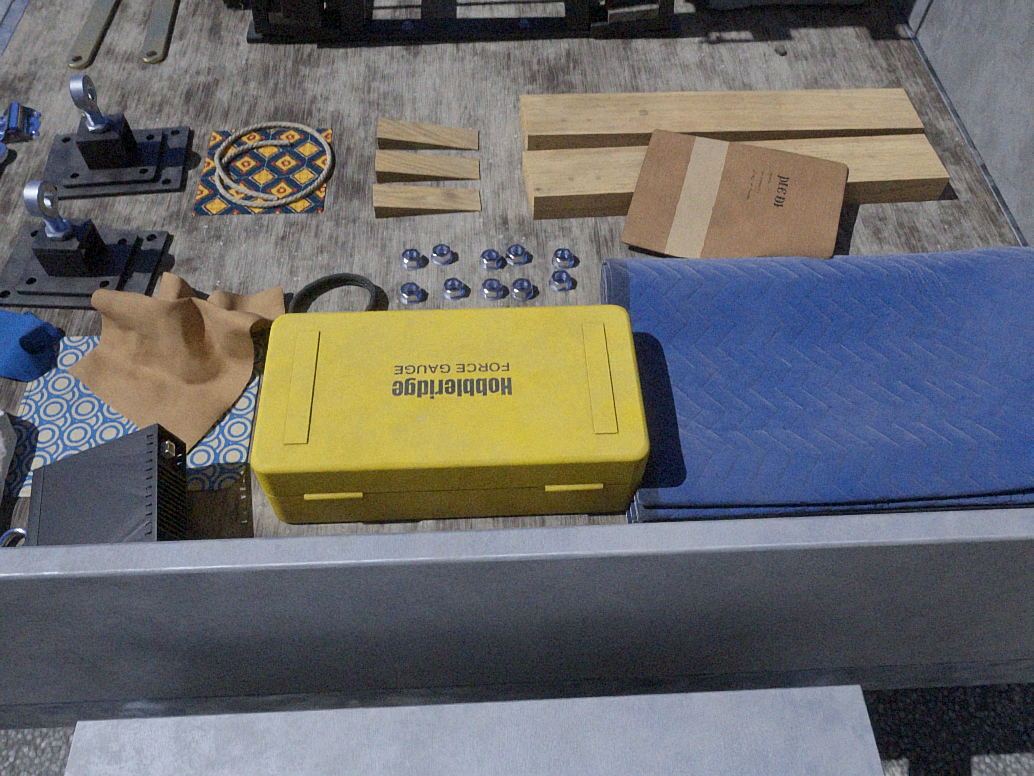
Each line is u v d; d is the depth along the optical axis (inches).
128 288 43.80
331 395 34.84
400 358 35.97
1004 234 47.41
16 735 53.83
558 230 47.08
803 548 23.69
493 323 37.14
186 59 55.58
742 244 45.24
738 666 32.56
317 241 46.33
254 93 53.64
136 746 26.09
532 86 54.45
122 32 57.21
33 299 43.29
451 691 33.43
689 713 26.89
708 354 39.82
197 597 24.42
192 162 49.85
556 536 23.68
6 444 37.49
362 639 28.00
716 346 40.08
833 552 23.99
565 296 44.32
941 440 37.21
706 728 26.64
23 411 39.70
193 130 51.50
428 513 36.32
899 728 54.86
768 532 23.84
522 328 37.00
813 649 31.27
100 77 54.36
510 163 50.19
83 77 44.99
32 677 29.59
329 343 36.38
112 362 41.29
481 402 34.75
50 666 28.73
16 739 53.69
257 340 42.29
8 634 26.11
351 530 36.55
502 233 46.88
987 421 37.88
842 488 36.03
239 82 54.26
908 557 24.55
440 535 23.64
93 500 34.03
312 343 36.26
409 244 46.30
